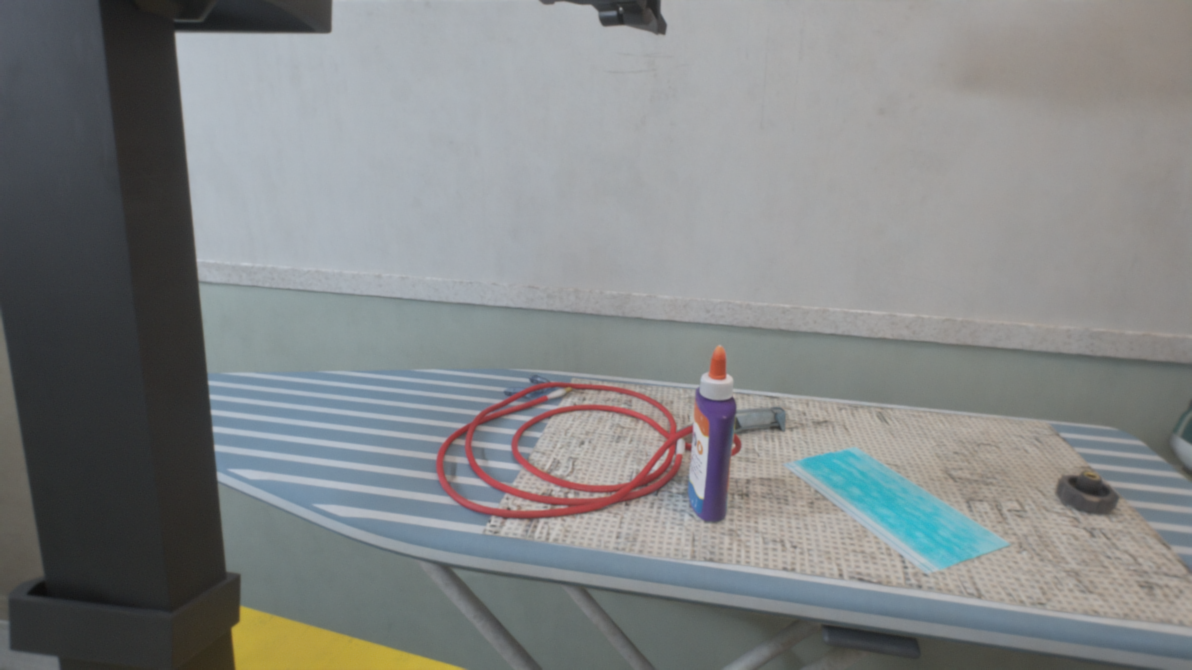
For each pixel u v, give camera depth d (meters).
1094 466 0.680
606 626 0.851
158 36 0.159
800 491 0.621
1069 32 0.713
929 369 0.849
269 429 0.709
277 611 1.196
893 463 0.674
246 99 0.912
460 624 1.124
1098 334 0.793
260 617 0.495
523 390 0.787
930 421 0.765
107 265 0.158
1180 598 0.496
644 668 0.860
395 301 0.962
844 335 0.856
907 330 0.833
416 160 0.893
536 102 0.840
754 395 0.821
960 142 0.765
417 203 0.911
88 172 0.154
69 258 0.160
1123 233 0.762
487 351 0.959
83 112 0.151
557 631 1.090
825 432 0.734
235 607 0.200
